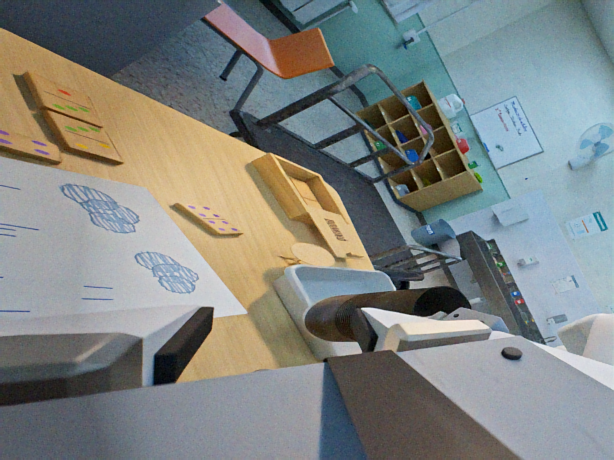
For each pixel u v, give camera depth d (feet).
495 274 7.312
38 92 0.849
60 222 0.788
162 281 0.934
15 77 0.838
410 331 0.168
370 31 6.472
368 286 1.896
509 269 7.562
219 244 1.157
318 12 5.669
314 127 5.151
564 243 7.283
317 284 1.525
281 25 5.773
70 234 0.795
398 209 6.978
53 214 0.783
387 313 0.246
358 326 0.228
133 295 0.855
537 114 7.186
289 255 1.451
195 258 1.052
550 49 7.020
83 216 0.835
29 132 0.814
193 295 0.994
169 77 2.980
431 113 6.712
